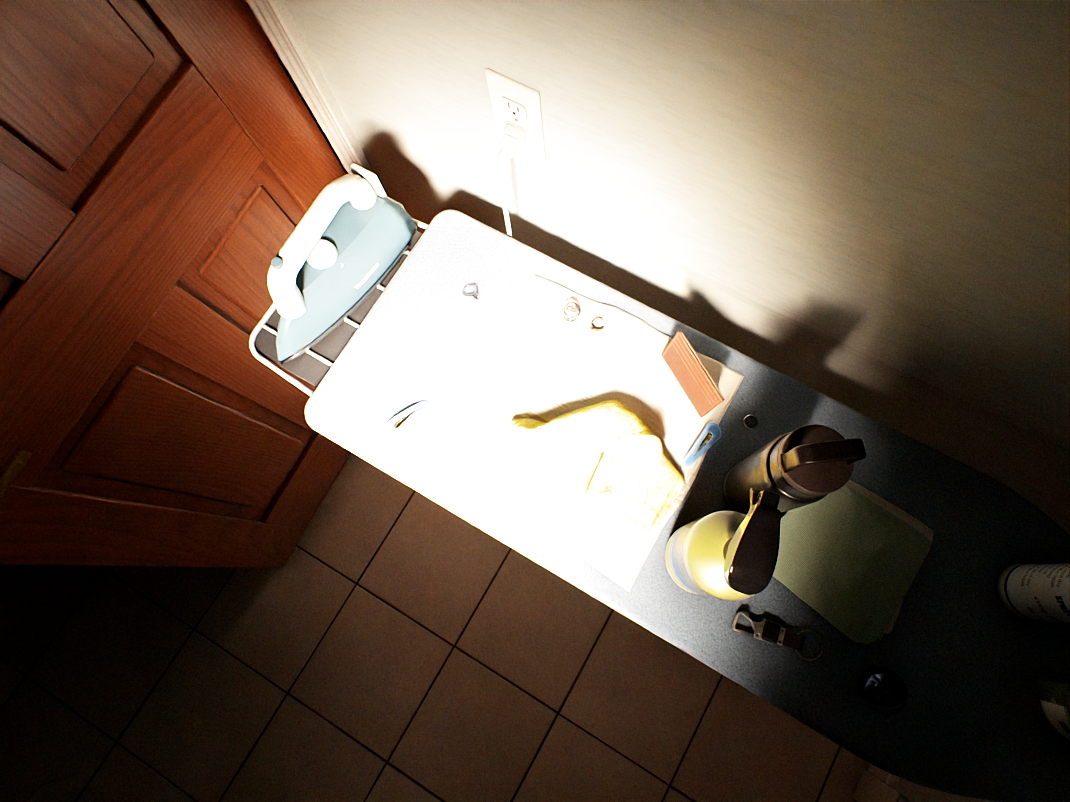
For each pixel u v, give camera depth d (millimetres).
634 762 1497
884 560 736
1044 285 547
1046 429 732
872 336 747
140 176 785
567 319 845
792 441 563
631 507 767
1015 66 403
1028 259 531
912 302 656
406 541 1653
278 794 1514
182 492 1139
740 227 694
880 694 669
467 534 1650
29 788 1545
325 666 1583
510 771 1502
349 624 1606
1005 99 425
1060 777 683
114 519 1005
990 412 760
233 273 1007
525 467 787
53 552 924
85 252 763
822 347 829
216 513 1273
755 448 789
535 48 615
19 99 634
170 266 886
